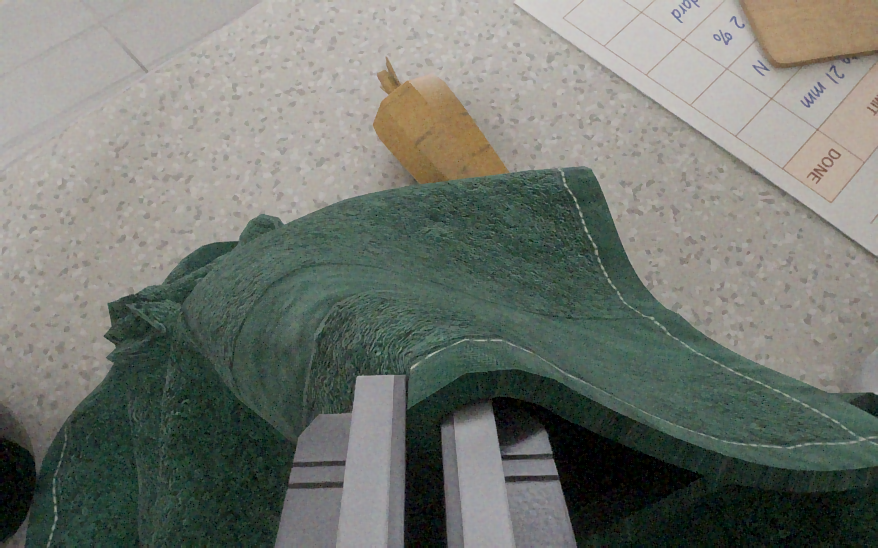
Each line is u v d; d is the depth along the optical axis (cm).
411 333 12.0
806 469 13.5
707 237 29.9
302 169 31.1
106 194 30.6
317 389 14.3
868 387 26.2
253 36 33.8
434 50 33.5
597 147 31.5
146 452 24.0
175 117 32.1
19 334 28.2
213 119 32.0
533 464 9.8
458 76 33.0
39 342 28.1
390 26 34.0
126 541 24.8
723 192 30.7
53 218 30.2
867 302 28.8
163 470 22.4
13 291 28.9
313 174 31.0
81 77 126.1
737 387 17.7
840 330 28.4
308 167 31.1
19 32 130.1
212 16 131.2
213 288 20.2
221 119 32.0
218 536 21.4
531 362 10.9
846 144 31.5
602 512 13.8
